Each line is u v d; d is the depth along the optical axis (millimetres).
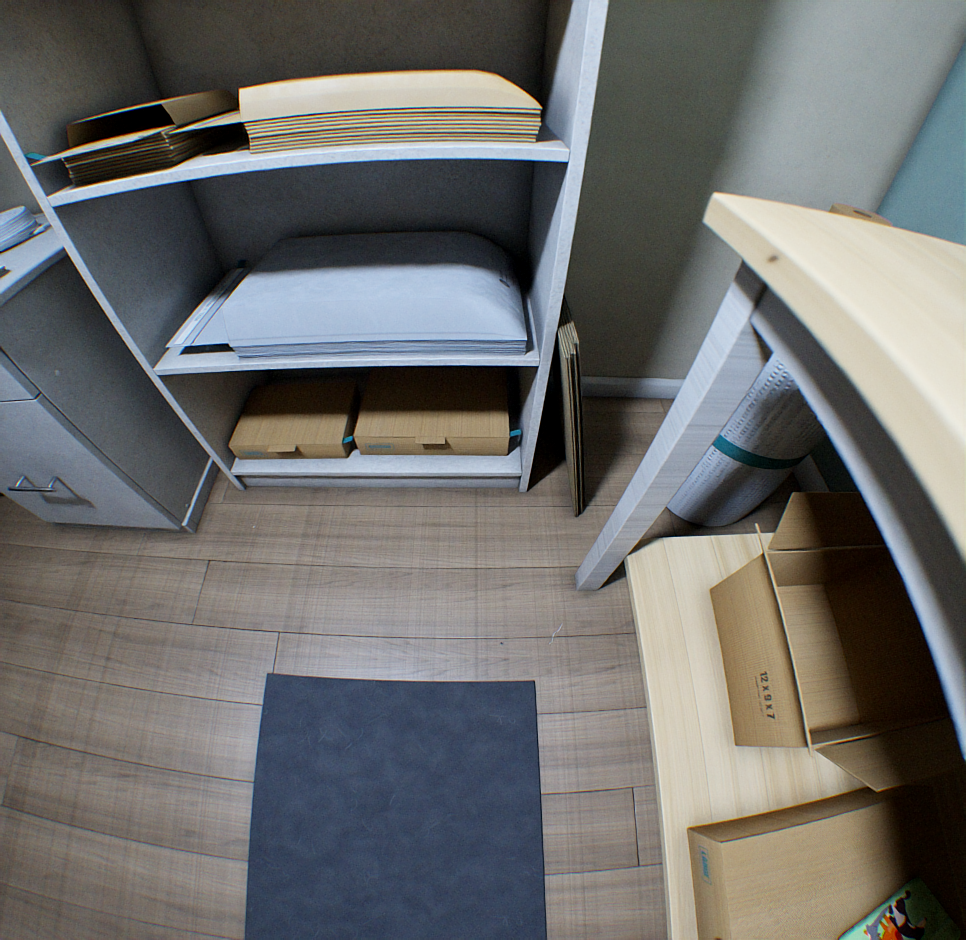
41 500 860
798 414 702
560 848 625
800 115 629
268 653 857
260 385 1146
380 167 749
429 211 843
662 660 675
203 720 749
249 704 781
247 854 582
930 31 432
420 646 886
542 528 1077
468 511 1103
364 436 1018
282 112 410
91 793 611
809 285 212
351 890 553
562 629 918
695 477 969
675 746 582
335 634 894
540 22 509
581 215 872
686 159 743
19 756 630
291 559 1002
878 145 654
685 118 666
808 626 701
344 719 774
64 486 803
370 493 1128
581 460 950
